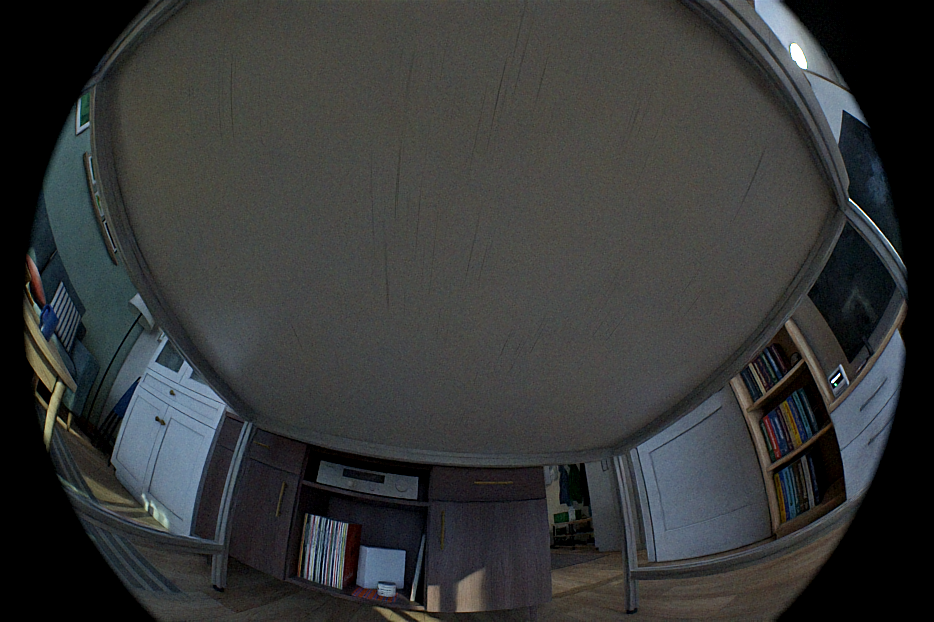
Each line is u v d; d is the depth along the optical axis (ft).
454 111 0.670
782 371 1.973
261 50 0.417
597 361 1.560
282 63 0.480
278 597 1.432
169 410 2.594
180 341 1.417
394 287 1.161
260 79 0.498
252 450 2.669
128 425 1.867
